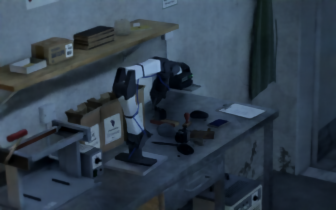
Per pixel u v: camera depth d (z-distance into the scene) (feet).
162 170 12.487
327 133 20.038
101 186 11.999
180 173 12.417
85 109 12.954
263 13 17.670
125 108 12.303
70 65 11.669
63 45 11.816
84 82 13.313
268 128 14.934
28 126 12.386
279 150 19.370
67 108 13.069
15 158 11.005
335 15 19.243
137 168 12.447
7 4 11.601
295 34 18.247
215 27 16.450
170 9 15.014
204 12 16.008
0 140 11.941
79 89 13.238
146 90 14.813
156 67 12.525
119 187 11.952
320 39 18.741
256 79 17.879
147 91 14.844
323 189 18.540
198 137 13.639
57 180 12.064
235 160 18.122
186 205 16.406
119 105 13.291
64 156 12.364
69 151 12.140
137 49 14.372
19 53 11.965
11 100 11.991
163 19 14.882
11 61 11.856
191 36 15.763
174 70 12.877
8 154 11.061
